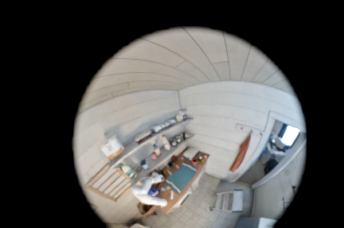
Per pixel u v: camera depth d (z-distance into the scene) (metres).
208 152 1.359
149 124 0.742
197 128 1.194
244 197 0.837
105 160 0.261
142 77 0.224
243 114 0.568
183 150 1.608
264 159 1.325
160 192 0.728
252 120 0.515
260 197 0.477
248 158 0.788
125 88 0.224
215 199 1.089
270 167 0.823
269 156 1.076
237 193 0.626
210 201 1.073
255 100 0.352
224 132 0.900
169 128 0.736
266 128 0.391
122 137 0.453
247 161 0.822
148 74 0.223
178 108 1.098
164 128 0.695
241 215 0.474
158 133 0.645
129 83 0.200
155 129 0.634
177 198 0.660
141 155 0.736
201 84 0.651
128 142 0.537
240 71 0.177
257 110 0.399
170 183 0.876
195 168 1.104
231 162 1.089
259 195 0.546
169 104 0.901
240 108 0.553
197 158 1.322
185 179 0.933
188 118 1.148
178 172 1.063
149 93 0.552
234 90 0.462
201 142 1.328
